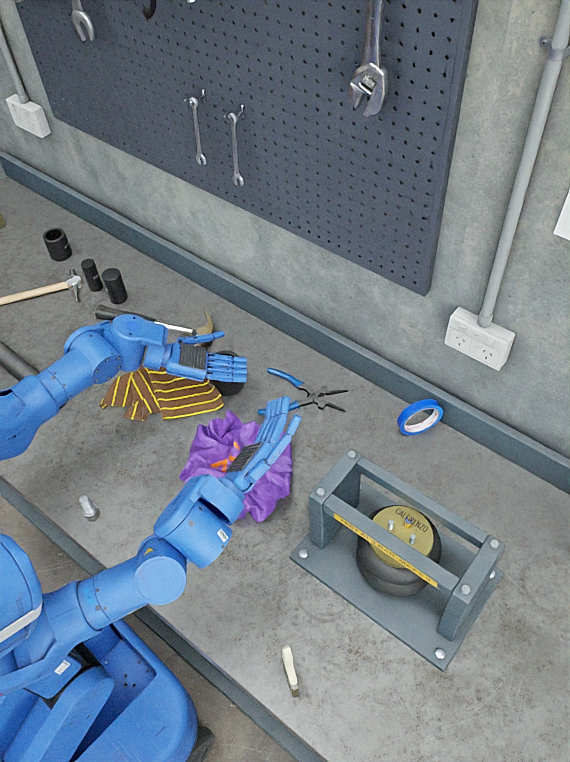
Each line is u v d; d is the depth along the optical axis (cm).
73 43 146.6
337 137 115.4
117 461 145.5
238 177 133.6
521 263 110.2
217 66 122.8
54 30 151.4
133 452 146.7
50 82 162.8
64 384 130.2
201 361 144.7
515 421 136.8
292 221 137.9
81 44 144.9
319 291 151.1
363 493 136.7
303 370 158.8
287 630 121.7
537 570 126.5
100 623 100.6
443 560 127.2
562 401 124.6
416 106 101.3
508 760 107.5
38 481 143.2
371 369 152.1
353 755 108.9
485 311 119.3
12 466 145.9
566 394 122.8
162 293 176.9
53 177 199.6
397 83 100.8
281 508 136.8
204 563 101.3
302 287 154.3
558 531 131.1
